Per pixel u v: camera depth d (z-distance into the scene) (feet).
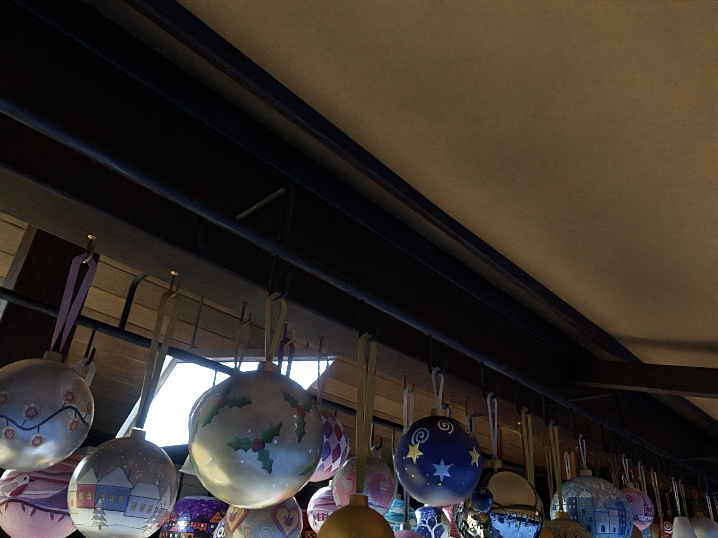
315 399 2.687
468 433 1.601
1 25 1.544
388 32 1.472
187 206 1.288
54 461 1.377
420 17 1.382
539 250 2.544
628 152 1.615
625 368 3.457
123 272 3.500
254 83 1.818
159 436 3.721
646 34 1.209
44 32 1.638
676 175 1.642
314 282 2.173
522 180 1.963
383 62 1.598
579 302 3.112
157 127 1.843
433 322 2.700
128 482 1.425
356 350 2.448
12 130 1.482
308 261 1.512
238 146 2.115
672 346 3.404
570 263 2.582
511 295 3.386
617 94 1.410
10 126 1.481
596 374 3.574
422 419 1.646
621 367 3.477
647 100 1.394
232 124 2.107
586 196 1.923
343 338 2.335
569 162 1.761
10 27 1.563
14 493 1.586
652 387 3.298
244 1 1.538
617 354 3.672
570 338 3.925
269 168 2.182
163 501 1.480
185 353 2.248
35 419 1.308
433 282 2.810
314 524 2.449
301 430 1.112
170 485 1.515
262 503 1.107
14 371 1.357
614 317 3.187
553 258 2.586
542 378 3.397
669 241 2.064
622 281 2.605
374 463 2.168
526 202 2.112
